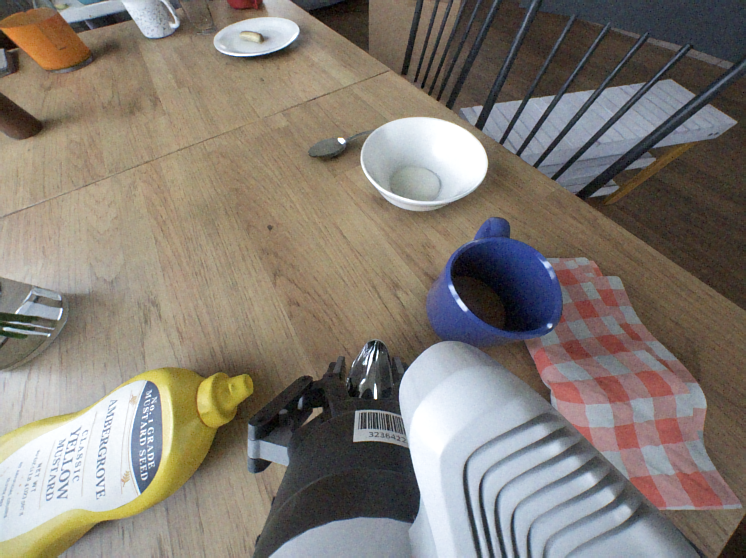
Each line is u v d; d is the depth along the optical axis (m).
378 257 0.295
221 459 0.206
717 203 1.215
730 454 0.196
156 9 0.593
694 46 0.413
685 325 0.244
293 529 0.059
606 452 0.182
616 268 0.277
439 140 0.333
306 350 0.246
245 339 0.253
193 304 0.274
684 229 1.149
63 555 0.182
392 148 0.342
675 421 0.189
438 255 0.293
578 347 0.222
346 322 0.258
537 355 0.224
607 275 0.273
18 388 0.238
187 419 0.177
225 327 0.260
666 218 1.183
